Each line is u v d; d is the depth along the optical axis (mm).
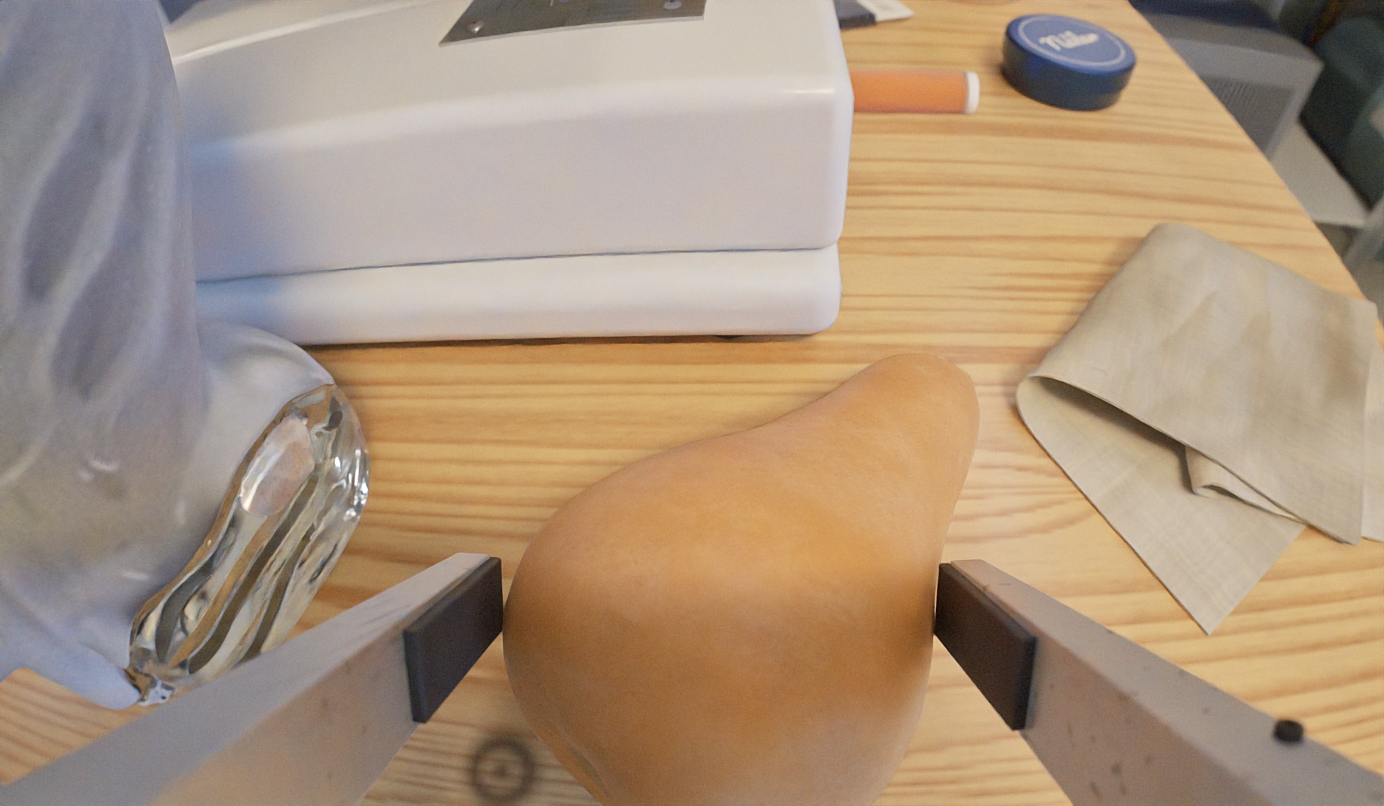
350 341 182
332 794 53
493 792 121
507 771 124
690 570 79
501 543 155
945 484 117
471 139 137
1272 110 874
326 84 149
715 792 72
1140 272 175
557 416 176
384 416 181
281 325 175
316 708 53
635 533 83
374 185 147
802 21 144
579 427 174
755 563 80
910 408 124
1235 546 138
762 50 136
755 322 168
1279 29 862
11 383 73
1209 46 812
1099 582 138
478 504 162
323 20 184
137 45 80
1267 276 174
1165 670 56
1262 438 149
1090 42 249
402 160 141
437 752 126
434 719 131
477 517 160
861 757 76
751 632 75
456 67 144
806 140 135
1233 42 819
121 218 84
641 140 137
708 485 89
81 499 90
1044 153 234
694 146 138
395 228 158
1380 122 1028
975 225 211
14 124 62
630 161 141
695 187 147
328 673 55
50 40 63
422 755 126
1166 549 140
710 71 131
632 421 174
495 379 186
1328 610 126
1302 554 135
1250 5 920
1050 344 180
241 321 175
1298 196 988
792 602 78
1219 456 143
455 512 161
